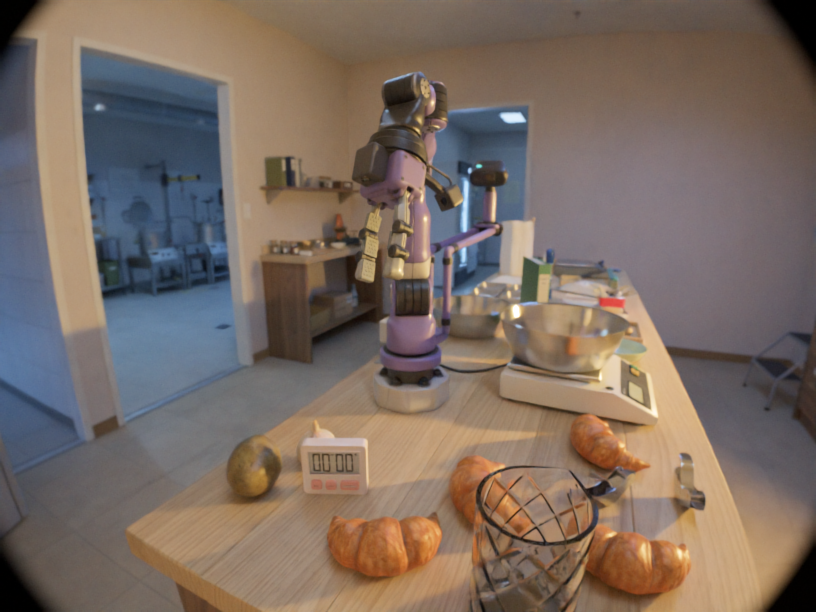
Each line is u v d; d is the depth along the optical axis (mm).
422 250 725
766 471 1788
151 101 4524
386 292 4400
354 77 4020
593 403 719
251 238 3111
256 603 371
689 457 515
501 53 3427
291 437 672
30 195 1883
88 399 2079
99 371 2130
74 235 1944
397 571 392
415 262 727
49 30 1632
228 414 2450
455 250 906
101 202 5681
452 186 492
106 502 1633
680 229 3169
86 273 2023
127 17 1999
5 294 2269
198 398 2647
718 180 2977
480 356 1036
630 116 3140
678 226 3171
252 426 2320
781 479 1711
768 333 3037
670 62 2927
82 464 1880
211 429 2276
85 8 1771
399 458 617
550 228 3589
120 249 6103
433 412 755
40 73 1648
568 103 3308
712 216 3050
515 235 2134
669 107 3007
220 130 2837
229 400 2630
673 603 355
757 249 2958
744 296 3065
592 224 3442
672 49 2898
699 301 3218
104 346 2141
